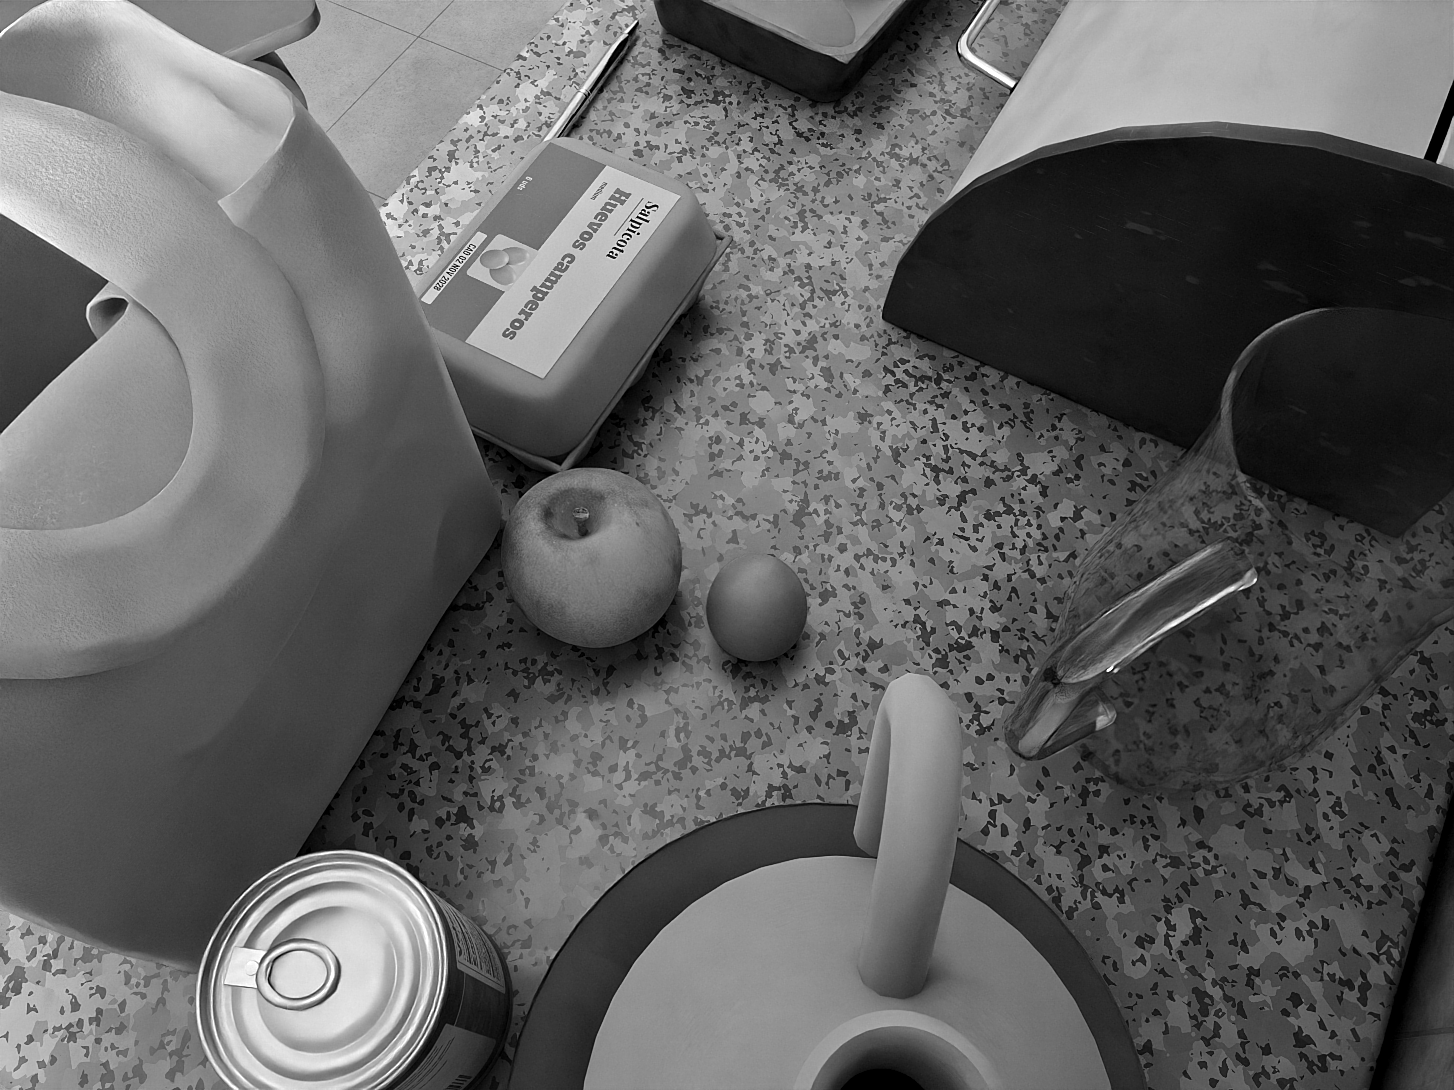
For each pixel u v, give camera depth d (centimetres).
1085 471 54.0
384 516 43.6
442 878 46.0
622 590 44.9
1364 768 47.4
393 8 202.0
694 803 47.2
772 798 47.2
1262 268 43.7
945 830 23.9
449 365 49.2
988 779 47.4
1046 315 51.7
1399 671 49.3
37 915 32.6
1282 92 41.1
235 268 31.2
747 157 63.3
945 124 64.2
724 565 52.0
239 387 31.1
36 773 28.6
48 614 27.5
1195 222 43.5
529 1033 39.9
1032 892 41.7
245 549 31.0
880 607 51.0
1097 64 47.8
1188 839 46.2
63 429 28.3
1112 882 45.5
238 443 30.9
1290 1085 42.1
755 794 47.3
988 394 56.0
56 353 38.8
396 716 49.1
